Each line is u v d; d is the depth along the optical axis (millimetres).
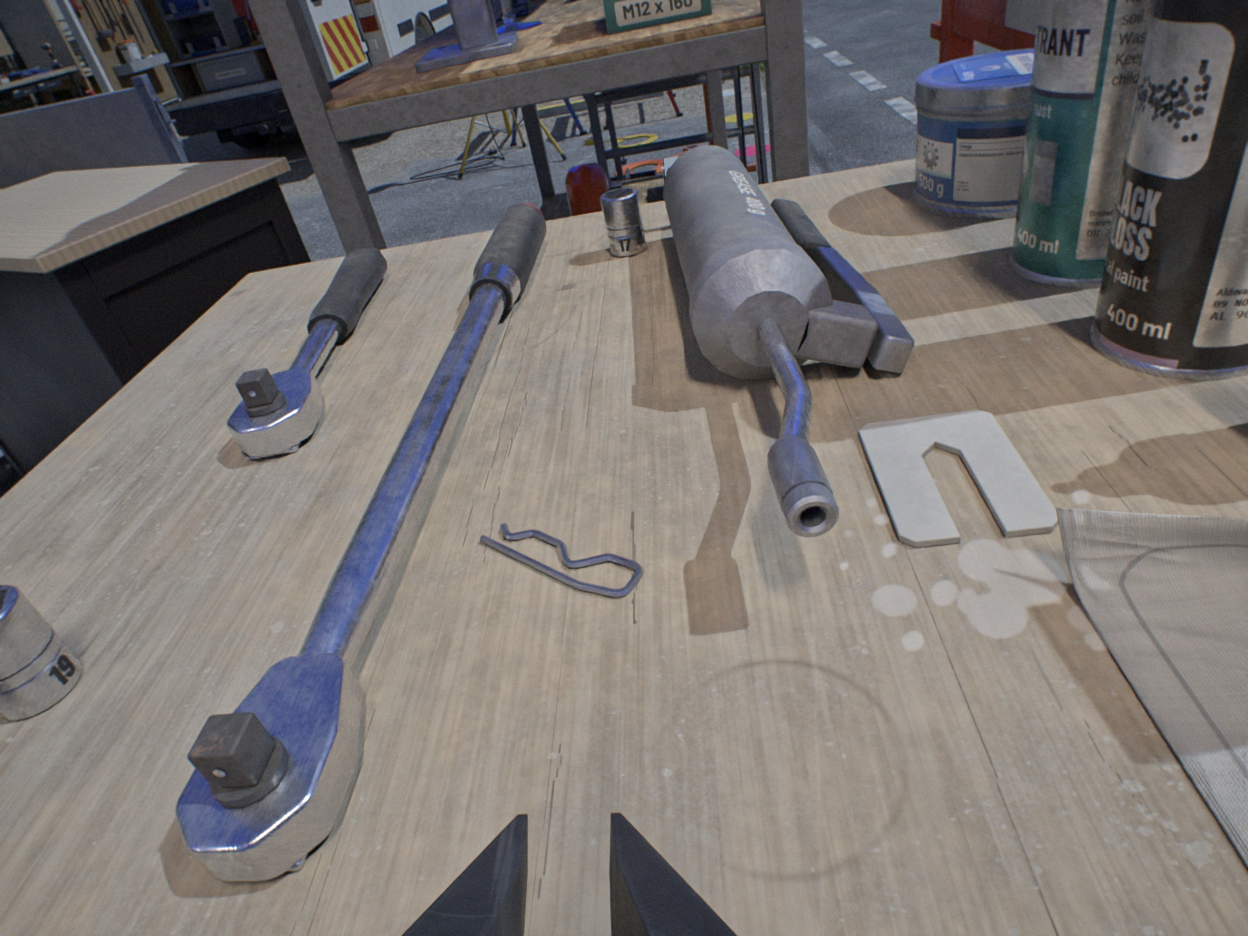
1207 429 270
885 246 448
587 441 333
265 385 362
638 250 505
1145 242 282
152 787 223
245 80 5913
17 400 1227
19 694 249
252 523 327
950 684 205
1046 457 273
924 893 165
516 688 230
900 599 232
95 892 199
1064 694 197
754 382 349
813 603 237
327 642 231
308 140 710
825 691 210
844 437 303
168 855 204
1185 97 252
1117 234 296
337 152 715
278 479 353
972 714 197
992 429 286
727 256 318
